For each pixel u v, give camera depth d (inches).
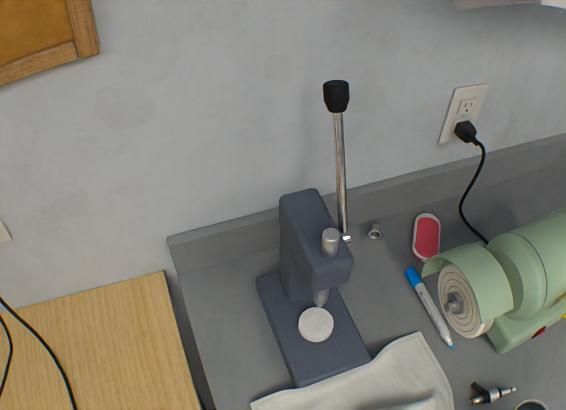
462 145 29.89
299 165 25.69
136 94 18.60
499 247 22.20
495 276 19.60
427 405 22.22
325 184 27.77
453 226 31.07
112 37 16.20
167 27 16.84
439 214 31.74
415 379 23.94
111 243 24.82
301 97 22.07
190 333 35.79
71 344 24.51
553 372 23.74
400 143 27.39
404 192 30.08
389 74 22.87
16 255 22.55
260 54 19.41
